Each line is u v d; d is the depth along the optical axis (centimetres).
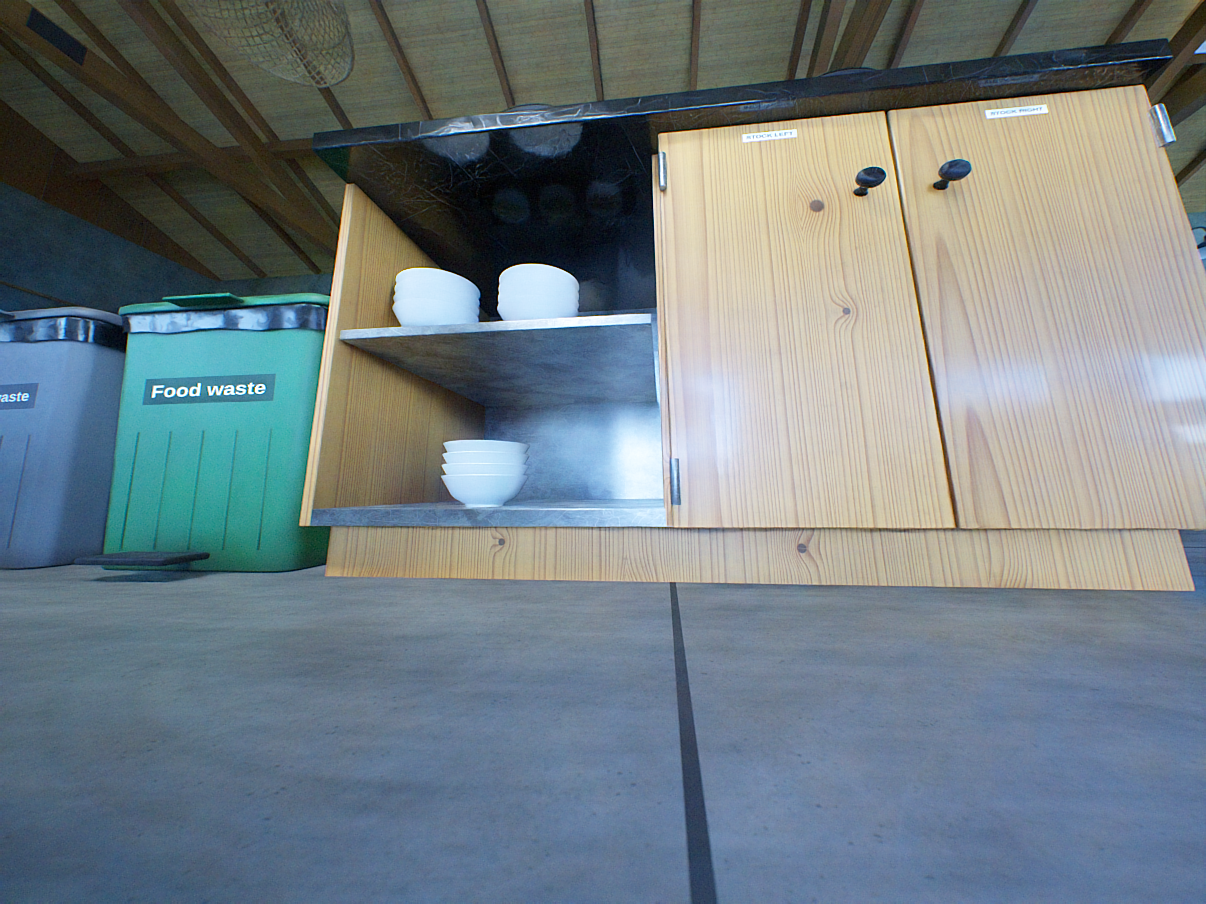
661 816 15.2
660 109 53.6
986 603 42.5
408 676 26.8
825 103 52.5
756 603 43.1
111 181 341.2
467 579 55.7
